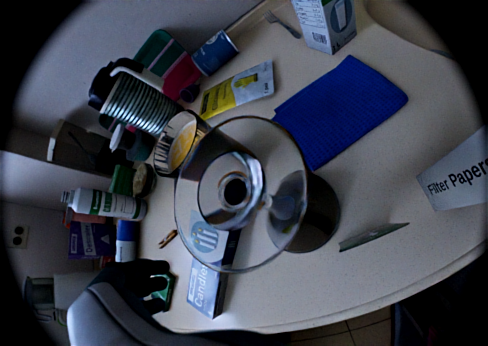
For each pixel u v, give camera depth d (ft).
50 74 0.822
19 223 1.252
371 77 0.546
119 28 0.857
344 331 2.344
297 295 0.587
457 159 0.227
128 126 1.635
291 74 0.832
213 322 0.762
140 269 0.342
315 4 0.477
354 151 0.588
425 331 0.913
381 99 0.517
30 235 1.341
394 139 0.505
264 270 0.689
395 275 0.419
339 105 0.616
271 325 0.606
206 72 1.191
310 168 0.642
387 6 0.751
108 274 0.234
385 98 0.507
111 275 0.236
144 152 1.504
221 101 1.007
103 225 1.669
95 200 0.971
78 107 1.225
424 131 0.439
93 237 1.477
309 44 0.768
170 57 1.214
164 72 1.307
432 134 0.420
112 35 0.876
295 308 0.576
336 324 2.465
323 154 0.615
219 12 1.042
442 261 0.337
